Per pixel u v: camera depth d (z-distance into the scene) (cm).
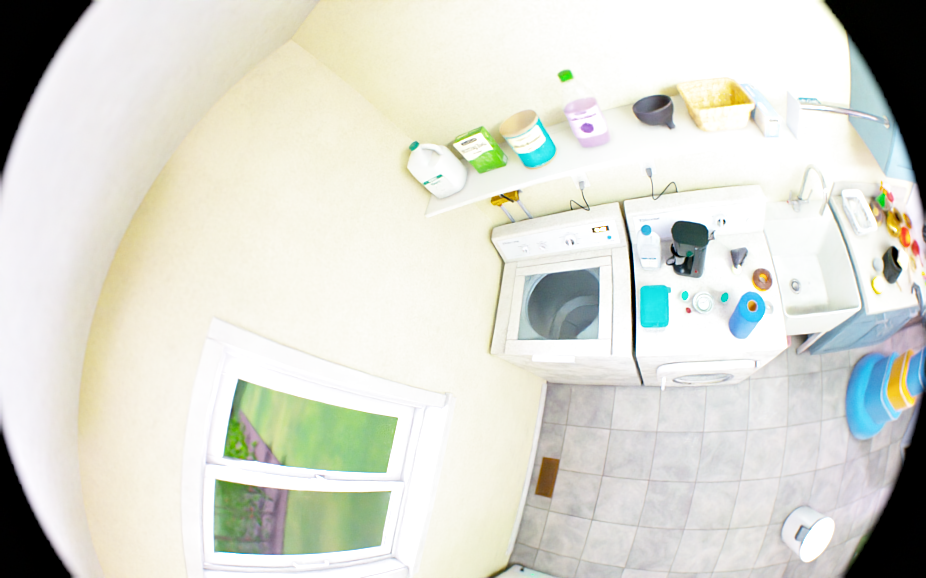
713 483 108.7
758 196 69.9
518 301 147.5
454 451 127.0
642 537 120.6
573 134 86.7
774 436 91.5
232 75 48.3
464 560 125.5
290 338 75.3
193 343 52.7
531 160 88.1
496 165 102.5
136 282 40.3
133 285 39.6
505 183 97.6
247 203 65.4
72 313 18.9
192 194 51.9
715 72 47.9
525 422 184.4
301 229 79.4
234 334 61.0
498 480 155.6
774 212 76.7
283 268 74.7
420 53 76.3
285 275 75.1
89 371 26.6
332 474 91.9
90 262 23.2
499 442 157.9
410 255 114.7
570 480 170.1
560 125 92.6
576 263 134.8
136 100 16.2
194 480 44.2
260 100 64.1
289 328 75.3
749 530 73.5
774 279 70.2
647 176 103.5
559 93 81.9
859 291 34.9
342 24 64.2
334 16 60.6
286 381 84.3
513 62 74.7
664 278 105.3
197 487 44.3
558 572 138.8
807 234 68.1
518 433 176.3
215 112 53.0
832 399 63.8
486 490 145.4
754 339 71.3
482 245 155.6
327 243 86.5
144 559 20.3
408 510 108.9
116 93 10.4
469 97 92.2
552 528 159.7
